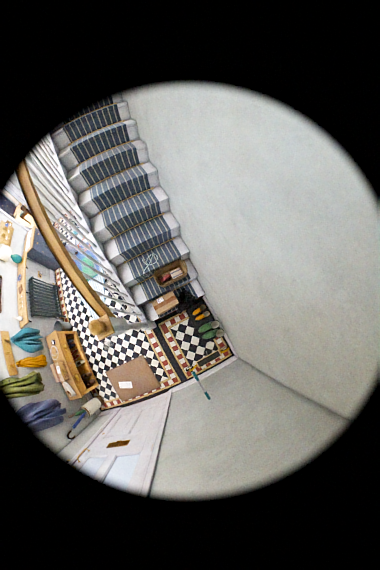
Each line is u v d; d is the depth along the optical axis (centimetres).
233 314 118.2
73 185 85.3
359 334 20.3
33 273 154.5
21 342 89.8
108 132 67.4
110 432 97.3
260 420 57.4
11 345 78.8
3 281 90.6
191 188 72.2
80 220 96.2
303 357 48.1
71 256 66.4
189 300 179.8
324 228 22.4
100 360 178.8
